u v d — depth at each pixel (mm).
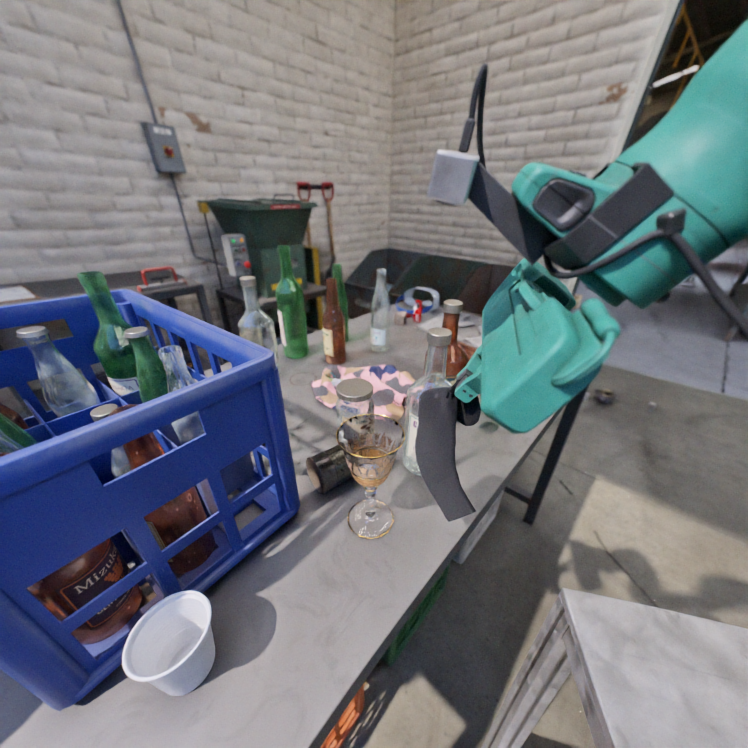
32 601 277
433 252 3546
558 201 207
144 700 337
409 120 3195
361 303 3516
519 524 1490
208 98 2182
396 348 1047
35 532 261
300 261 2398
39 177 1790
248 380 357
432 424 369
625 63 2204
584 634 443
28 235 1825
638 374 2695
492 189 228
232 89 2255
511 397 216
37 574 272
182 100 2092
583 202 203
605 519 1520
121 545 422
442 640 1109
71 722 328
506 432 695
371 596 415
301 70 2538
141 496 314
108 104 1882
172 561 407
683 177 185
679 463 1837
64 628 303
